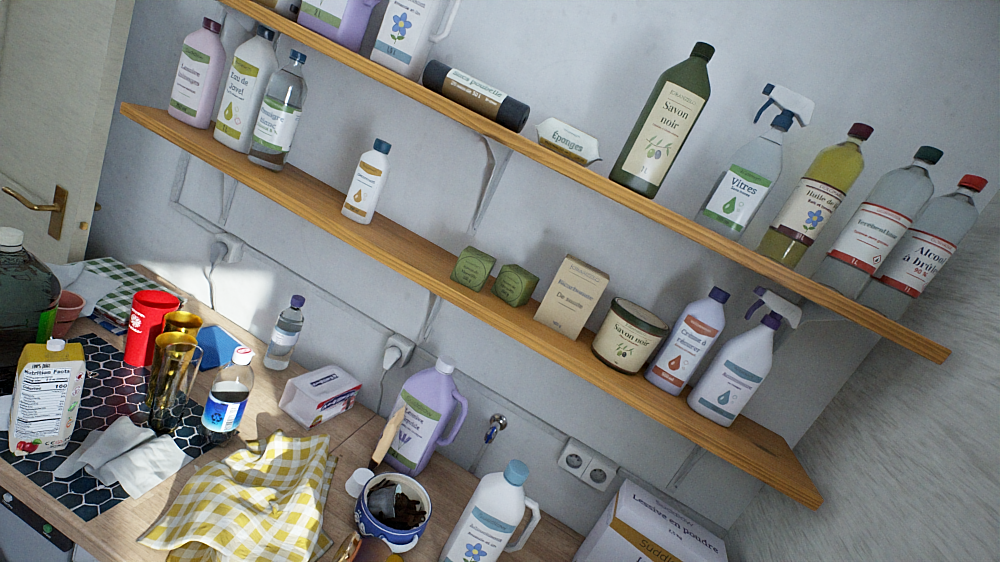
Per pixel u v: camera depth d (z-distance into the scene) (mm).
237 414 923
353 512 946
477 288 954
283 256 1280
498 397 1169
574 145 864
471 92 872
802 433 1011
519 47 1019
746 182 832
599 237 1048
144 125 1036
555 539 1134
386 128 1134
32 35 1187
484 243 1122
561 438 1145
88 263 1184
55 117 1211
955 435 672
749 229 966
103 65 1116
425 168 1126
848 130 890
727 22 909
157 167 1338
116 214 1411
